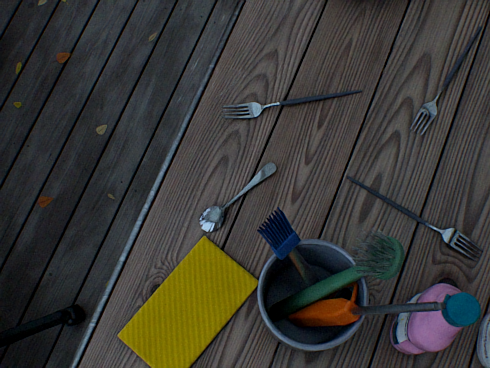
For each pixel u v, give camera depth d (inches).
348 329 27.81
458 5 37.28
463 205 33.86
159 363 32.18
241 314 32.86
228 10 78.46
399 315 31.00
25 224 72.01
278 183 34.77
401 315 30.53
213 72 40.10
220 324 32.55
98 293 69.30
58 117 75.61
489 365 30.31
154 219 34.57
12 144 74.91
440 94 35.36
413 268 33.06
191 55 77.57
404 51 36.62
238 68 36.89
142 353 32.37
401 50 36.65
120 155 73.78
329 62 36.68
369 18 37.35
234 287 33.06
